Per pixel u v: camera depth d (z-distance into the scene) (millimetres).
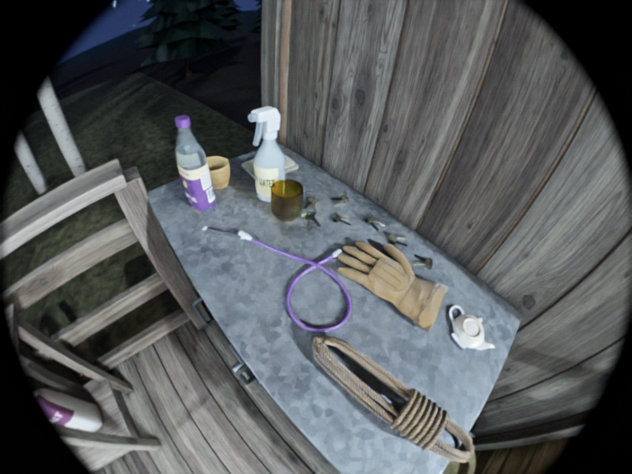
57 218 439
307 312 453
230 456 843
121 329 1163
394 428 302
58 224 1628
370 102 550
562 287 381
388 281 484
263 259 527
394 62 451
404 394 327
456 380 378
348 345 381
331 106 643
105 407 693
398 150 564
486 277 531
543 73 256
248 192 681
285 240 570
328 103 653
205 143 2701
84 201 480
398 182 610
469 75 357
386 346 419
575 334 378
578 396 393
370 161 645
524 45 254
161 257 801
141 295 854
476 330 432
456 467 569
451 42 343
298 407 339
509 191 408
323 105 666
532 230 400
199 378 1063
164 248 790
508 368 567
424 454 294
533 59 256
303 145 821
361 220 643
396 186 621
